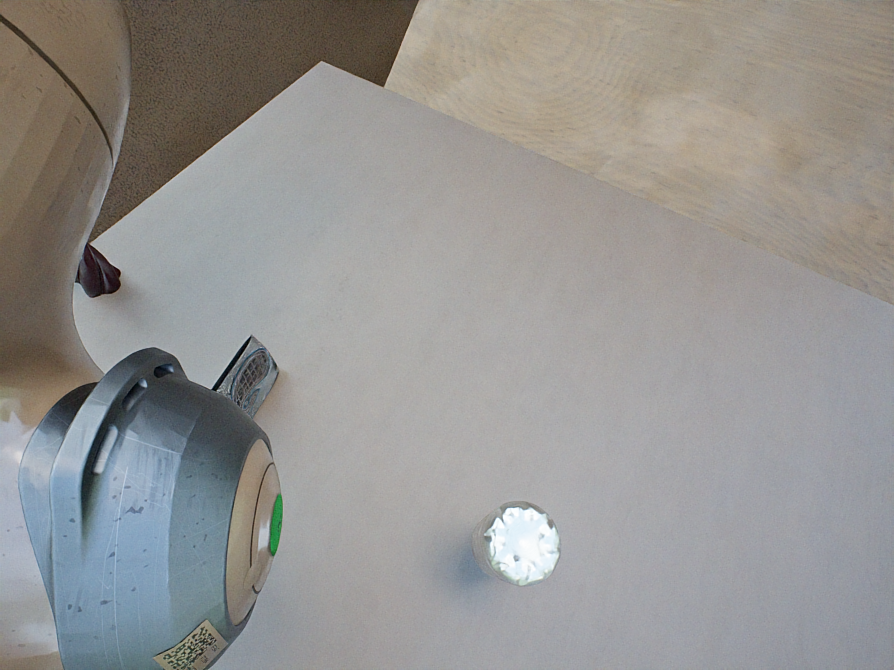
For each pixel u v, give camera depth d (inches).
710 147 42.69
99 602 4.62
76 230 5.36
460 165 36.91
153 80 54.82
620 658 21.57
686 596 22.79
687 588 22.95
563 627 22.13
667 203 44.42
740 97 41.46
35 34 4.64
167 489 5.04
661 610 22.49
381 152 37.55
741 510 24.71
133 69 53.51
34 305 4.84
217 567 5.33
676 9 42.37
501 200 35.16
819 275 32.08
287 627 22.04
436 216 34.35
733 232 42.82
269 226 33.76
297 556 23.49
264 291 31.08
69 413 5.03
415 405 27.35
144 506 4.87
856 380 28.35
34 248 4.69
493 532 14.62
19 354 4.73
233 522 5.69
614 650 21.71
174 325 29.79
